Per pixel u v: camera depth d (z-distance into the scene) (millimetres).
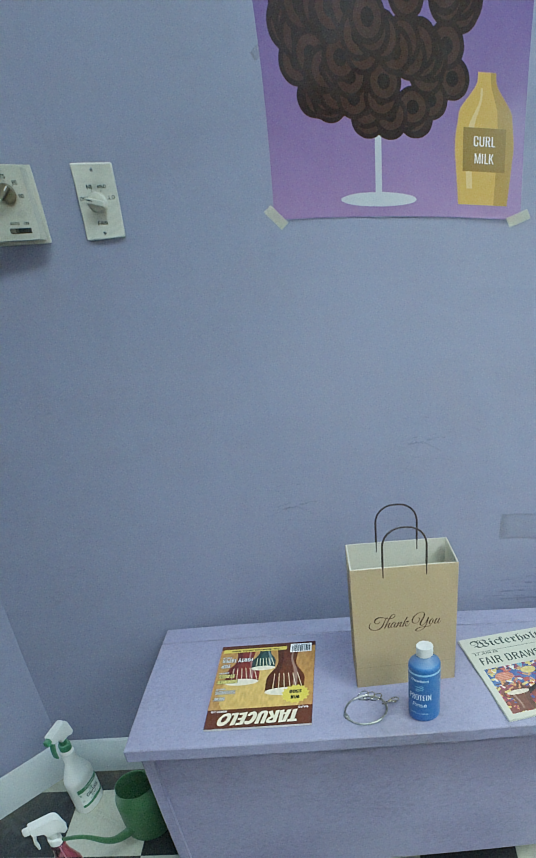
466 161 946
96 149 867
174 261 992
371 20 813
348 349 1146
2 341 1021
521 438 1300
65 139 854
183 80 830
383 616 1190
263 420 1211
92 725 1628
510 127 917
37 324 1015
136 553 1348
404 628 1215
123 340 1065
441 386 1214
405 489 1345
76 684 1540
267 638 1418
